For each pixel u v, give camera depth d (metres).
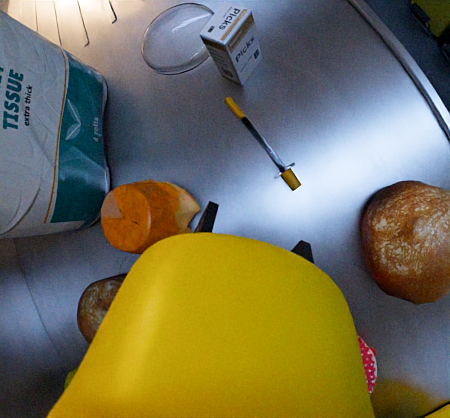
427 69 0.883
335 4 0.196
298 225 0.204
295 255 0.062
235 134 0.222
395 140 0.182
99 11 0.285
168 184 0.215
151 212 0.176
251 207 0.216
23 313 0.277
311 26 0.203
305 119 0.205
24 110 0.155
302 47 0.206
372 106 0.188
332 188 0.197
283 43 0.211
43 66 0.170
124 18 0.269
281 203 0.209
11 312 0.261
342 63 0.195
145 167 0.247
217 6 0.232
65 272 0.280
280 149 0.211
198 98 0.233
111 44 0.272
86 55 0.284
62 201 0.193
